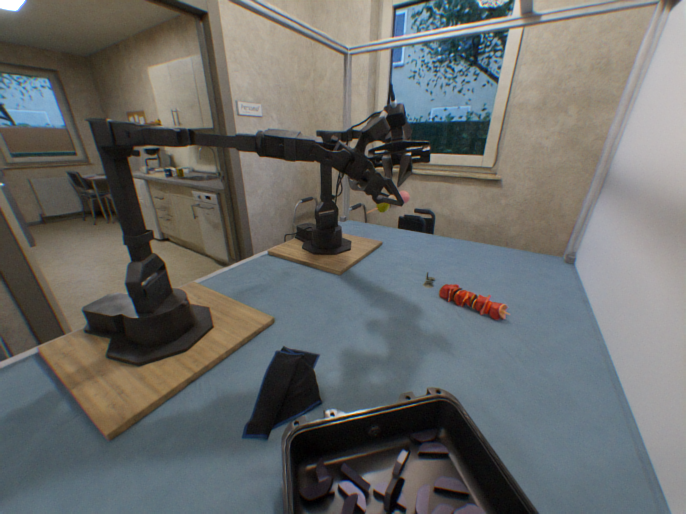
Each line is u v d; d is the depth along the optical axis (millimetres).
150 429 442
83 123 4626
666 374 416
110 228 4319
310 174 2527
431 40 1074
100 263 3117
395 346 624
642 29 1259
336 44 1178
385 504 337
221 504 352
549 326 695
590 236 940
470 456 381
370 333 665
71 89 4421
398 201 570
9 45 3834
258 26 1780
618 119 878
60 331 1304
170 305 595
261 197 2122
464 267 1014
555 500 359
